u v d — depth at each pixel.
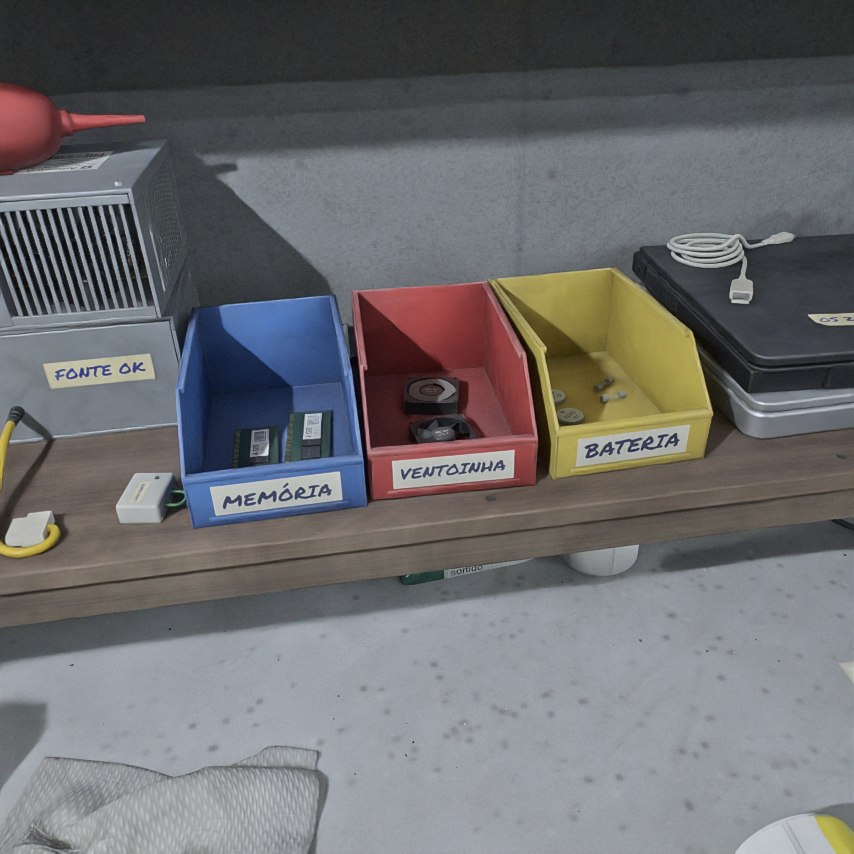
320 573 0.475
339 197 0.647
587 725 0.566
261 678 0.609
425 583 0.696
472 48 0.604
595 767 0.537
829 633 0.635
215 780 0.504
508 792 0.522
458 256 0.691
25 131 0.483
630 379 0.603
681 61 0.635
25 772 0.544
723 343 0.544
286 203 0.643
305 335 0.585
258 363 0.590
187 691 0.600
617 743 0.552
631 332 0.592
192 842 0.486
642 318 0.571
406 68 0.604
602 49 0.620
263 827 0.501
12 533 0.451
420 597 0.681
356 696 0.593
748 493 0.490
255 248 0.658
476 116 0.631
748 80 0.652
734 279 0.615
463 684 0.600
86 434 0.554
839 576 0.691
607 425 0.481
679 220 0.708
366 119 0.619
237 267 0.664
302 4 0.570
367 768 0.540
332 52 0.590
